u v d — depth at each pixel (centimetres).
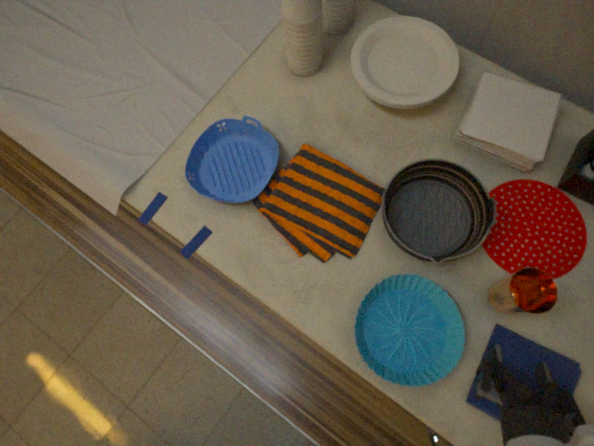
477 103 80.5
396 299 75.0
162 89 91.1
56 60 94.6
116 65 93.6
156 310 106.5
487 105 80.3
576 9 83.6
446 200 80.5
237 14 96.6
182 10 97.7
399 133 85.5
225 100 89.8
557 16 87.1
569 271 75.1
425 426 95.6
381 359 71.9
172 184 84.2
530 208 79.1
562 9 85.3
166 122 88.4
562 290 74.4
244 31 95.0
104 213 115.4
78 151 85.9
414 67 83.4
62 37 96.7
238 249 79.4
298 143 85.8
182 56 93.6
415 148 84.3
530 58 99.3
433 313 73.9
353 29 94.1
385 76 83.0
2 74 93.7
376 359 72.0
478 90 81.4
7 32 97.9
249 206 82.0
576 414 51.1
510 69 105.5
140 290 108.3
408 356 71.9
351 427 96.2
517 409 48.5
